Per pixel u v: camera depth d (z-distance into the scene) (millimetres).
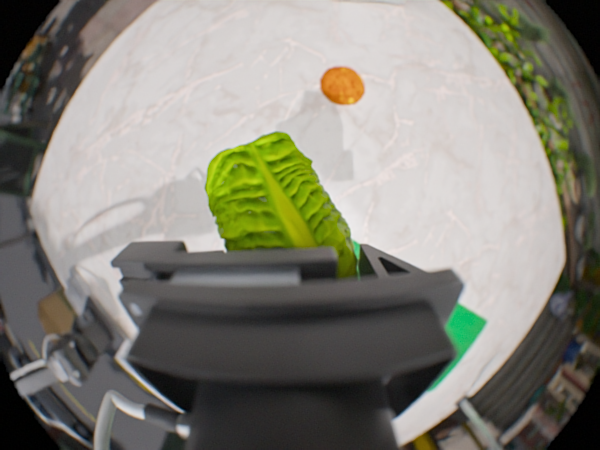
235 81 298
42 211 292
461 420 1613
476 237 360
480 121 325
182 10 255
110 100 278
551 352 662
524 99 541
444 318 56
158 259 65
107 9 642
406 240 351
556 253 404
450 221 351
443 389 432
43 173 276
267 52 292
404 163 332
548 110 337
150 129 299
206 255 67
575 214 582
